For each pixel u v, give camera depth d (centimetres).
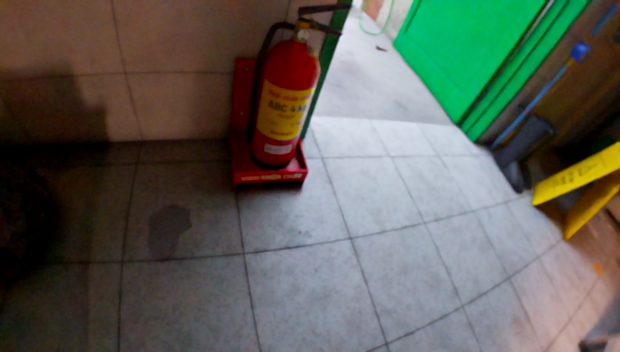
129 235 52.5
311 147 88.3
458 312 60.7
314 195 75.5
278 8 51.9
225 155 76.3
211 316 47.2
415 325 56.1
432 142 112.8
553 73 93.2
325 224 70.0
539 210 105.5
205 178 69.1
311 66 50.2
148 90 58.6
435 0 141.8
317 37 60.3
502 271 73.9
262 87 54.9
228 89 66.2
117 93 56.0
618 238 118.6
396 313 57.4
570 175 96.5
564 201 121.8
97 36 43.2
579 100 141.8
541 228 96.4
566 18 69.6
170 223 57.8
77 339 34.8
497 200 99.4
